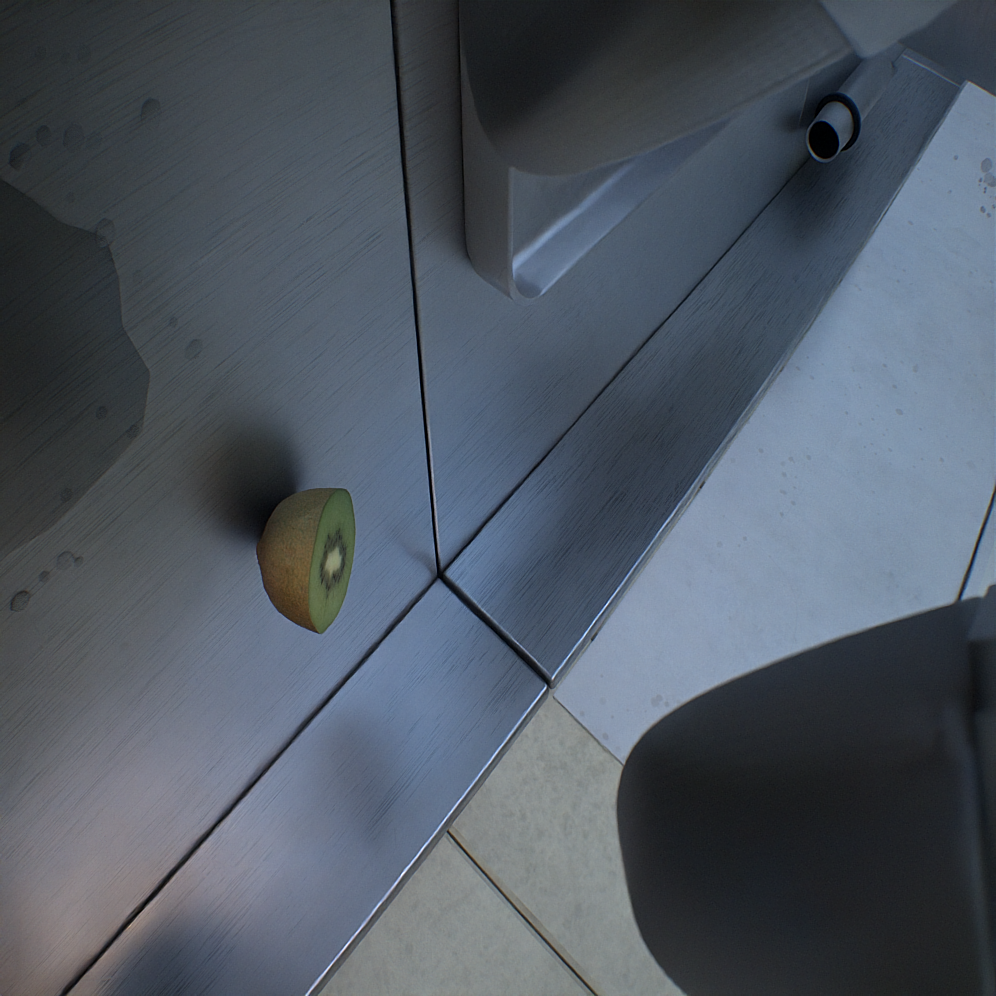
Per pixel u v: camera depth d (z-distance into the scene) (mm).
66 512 243
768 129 634
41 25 168
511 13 53
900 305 664
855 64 778
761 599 497
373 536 412
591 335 523
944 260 705
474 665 460
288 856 398
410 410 387
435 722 441
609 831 421
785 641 480
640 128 55
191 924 376
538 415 511
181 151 221
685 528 529
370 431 368
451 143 321
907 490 546
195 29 205
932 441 573
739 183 632
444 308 372
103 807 321
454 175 332
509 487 525
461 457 452
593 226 406
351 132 273
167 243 232
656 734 56
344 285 308
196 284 248
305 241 280
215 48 213
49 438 225
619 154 60
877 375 613
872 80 739
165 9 194
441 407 410
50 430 224
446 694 450
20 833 283
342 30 248
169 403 261
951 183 788
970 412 591
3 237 185
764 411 589
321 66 248
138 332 237
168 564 295
